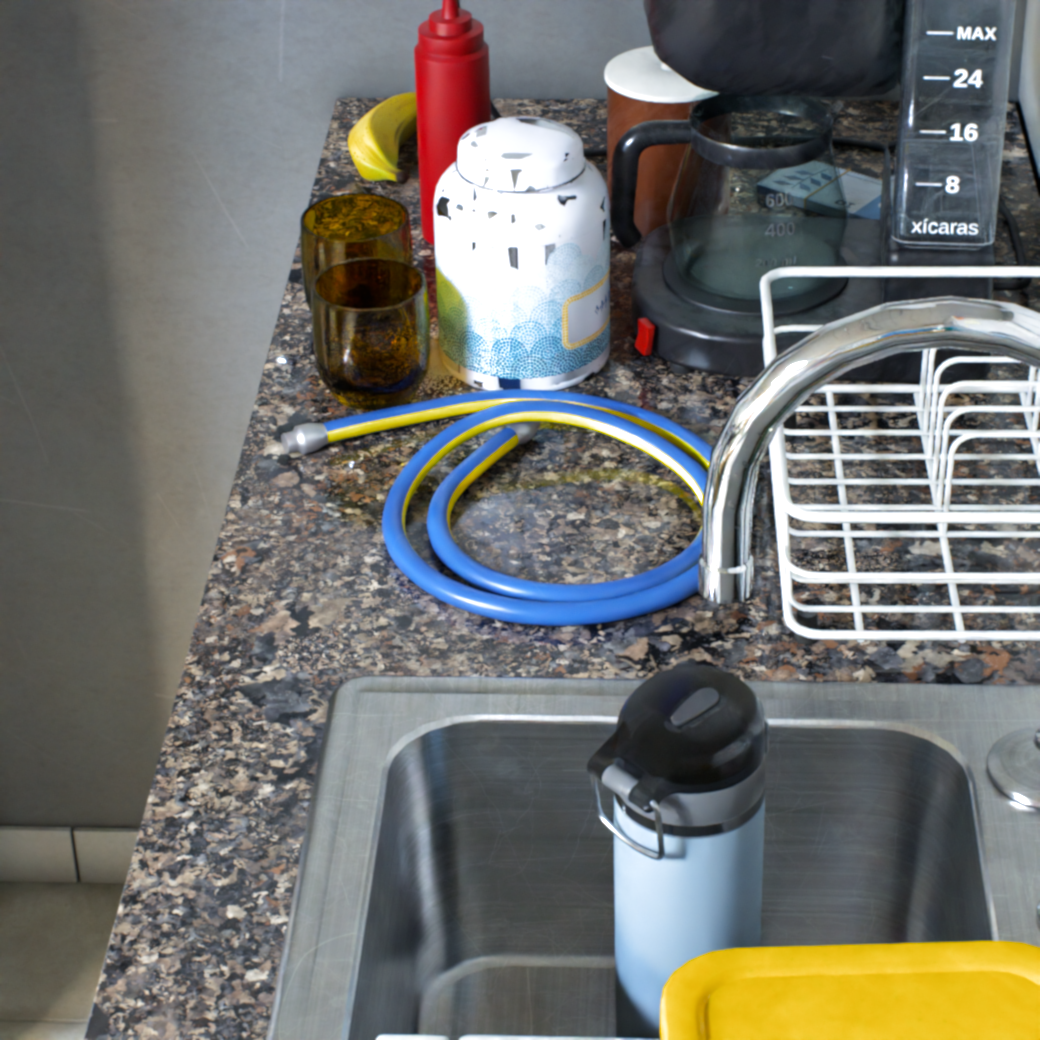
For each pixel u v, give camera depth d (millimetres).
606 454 1730
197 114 2241
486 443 1712
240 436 2416
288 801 1433
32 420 2417
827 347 1151
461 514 1672
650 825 1358
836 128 2151
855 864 1526
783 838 1519
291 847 1400
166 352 2371
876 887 1531
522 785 1511
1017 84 2189
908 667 1526
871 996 879
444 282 1786
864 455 1679
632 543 1640
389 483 1704
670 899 1378
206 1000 1303
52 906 2683
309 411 1783
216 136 2251
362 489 1699
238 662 1542
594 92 2212
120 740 2617
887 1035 863
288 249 2307
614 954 1566
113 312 2351
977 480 1651
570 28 2182
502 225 1730
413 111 2131
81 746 2624
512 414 1717
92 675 2575
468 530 1656
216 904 1363
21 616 2540
